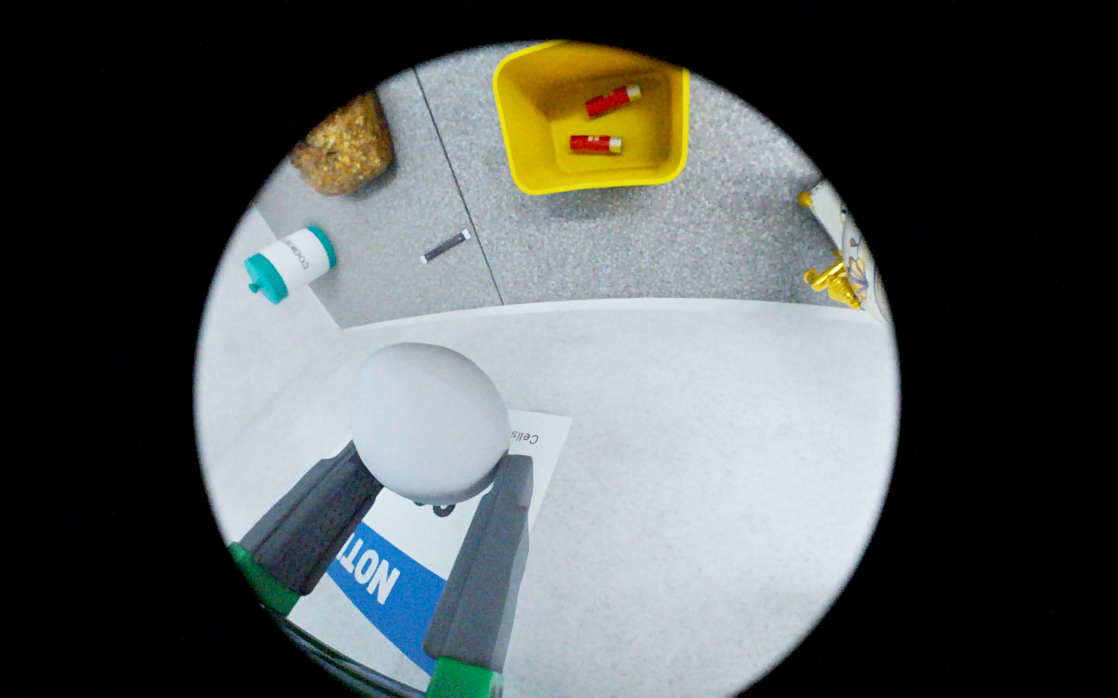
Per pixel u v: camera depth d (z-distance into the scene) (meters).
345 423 0.299
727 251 0.217
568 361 0.263
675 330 0.255
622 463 0.170
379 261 0.393
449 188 0.263
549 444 0.194
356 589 0.141
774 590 0.092
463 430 0.078
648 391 0.208
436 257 0.351
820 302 0.204
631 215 0.229
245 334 0.417
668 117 0.149
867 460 0.111
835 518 0.101
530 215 0.264
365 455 0.073
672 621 0.099
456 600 0.051
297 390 0.455
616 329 0.283
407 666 0.105
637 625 0.103
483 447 0.085
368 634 0.120
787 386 0.170
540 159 0.186
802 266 0.190
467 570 0.058
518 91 0.135
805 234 0.170
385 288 0.442
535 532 0.152
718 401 0.182
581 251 0.278
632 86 0.134
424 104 0.189
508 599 0.055
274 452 0.307
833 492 0.110
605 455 0.178
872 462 0.109
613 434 0.188
